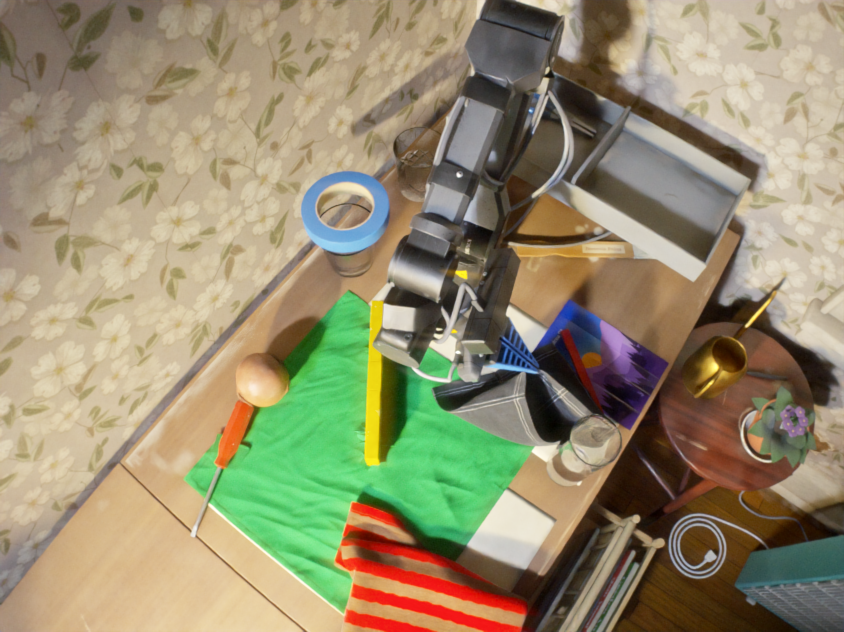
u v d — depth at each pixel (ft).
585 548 4.106
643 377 2.788
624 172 2.868
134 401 2.681
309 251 3.339
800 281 3.274
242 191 2.515
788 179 2.827
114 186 1.889
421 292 1.955
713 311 4.018
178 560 2.442
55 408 2.217
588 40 2.997
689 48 2.648
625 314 2.932
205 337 2.917
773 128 2.669
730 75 2.612
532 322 2.915
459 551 2.463
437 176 1.902
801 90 2.414
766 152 2.801
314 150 2.799
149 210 2.100
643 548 4.313
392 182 3.277
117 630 2.304
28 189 1.596
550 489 2.575
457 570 2.355
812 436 3.022
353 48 2.570
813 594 3.763
